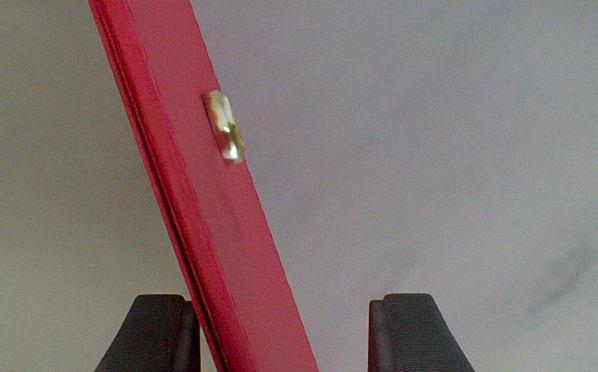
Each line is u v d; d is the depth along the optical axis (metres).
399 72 0.172
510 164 0.174
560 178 0.175
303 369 0.145
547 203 0.175
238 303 0.096
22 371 0.176
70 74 0.171
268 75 0.172
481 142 0.174
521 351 0.177
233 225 0.116
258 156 0.173
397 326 0.113
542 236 0.176
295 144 0.173
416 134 0.173
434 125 0.173
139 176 0.173
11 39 0.170
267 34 0.171
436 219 0.175
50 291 0.175
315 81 0.172
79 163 0.173
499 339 0.177
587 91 0.173
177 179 0.089
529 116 0.174
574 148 0.174
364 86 0.172
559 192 0.175
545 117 0.174
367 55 0.172
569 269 0.176
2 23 0.170
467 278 0.176
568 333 0.177
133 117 0.093
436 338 0.111
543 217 0.175
